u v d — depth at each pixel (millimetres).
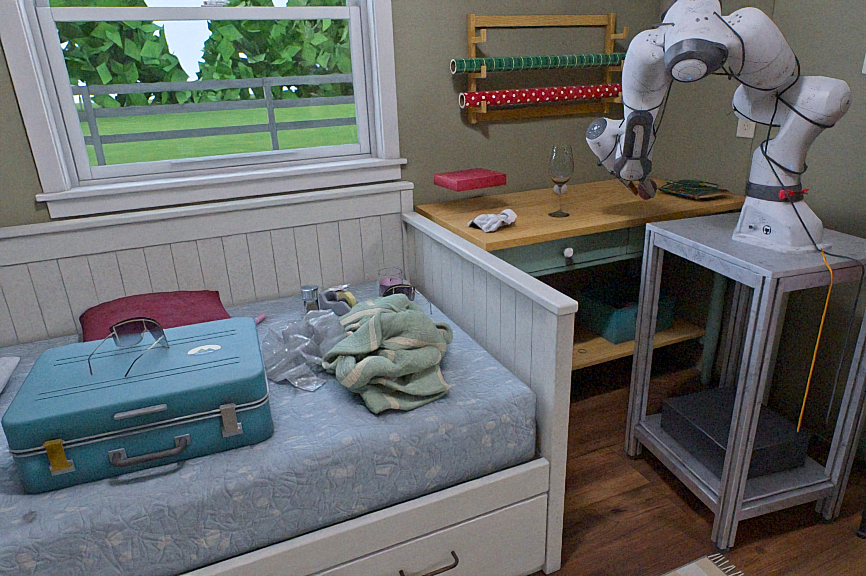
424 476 1270
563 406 1319
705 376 2309
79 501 1044
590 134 1631
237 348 1254
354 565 1228
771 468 1589
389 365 1274
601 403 2223
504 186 2277
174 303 1616
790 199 1356
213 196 1856
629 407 1858
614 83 2325
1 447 1209
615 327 2177
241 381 1129
